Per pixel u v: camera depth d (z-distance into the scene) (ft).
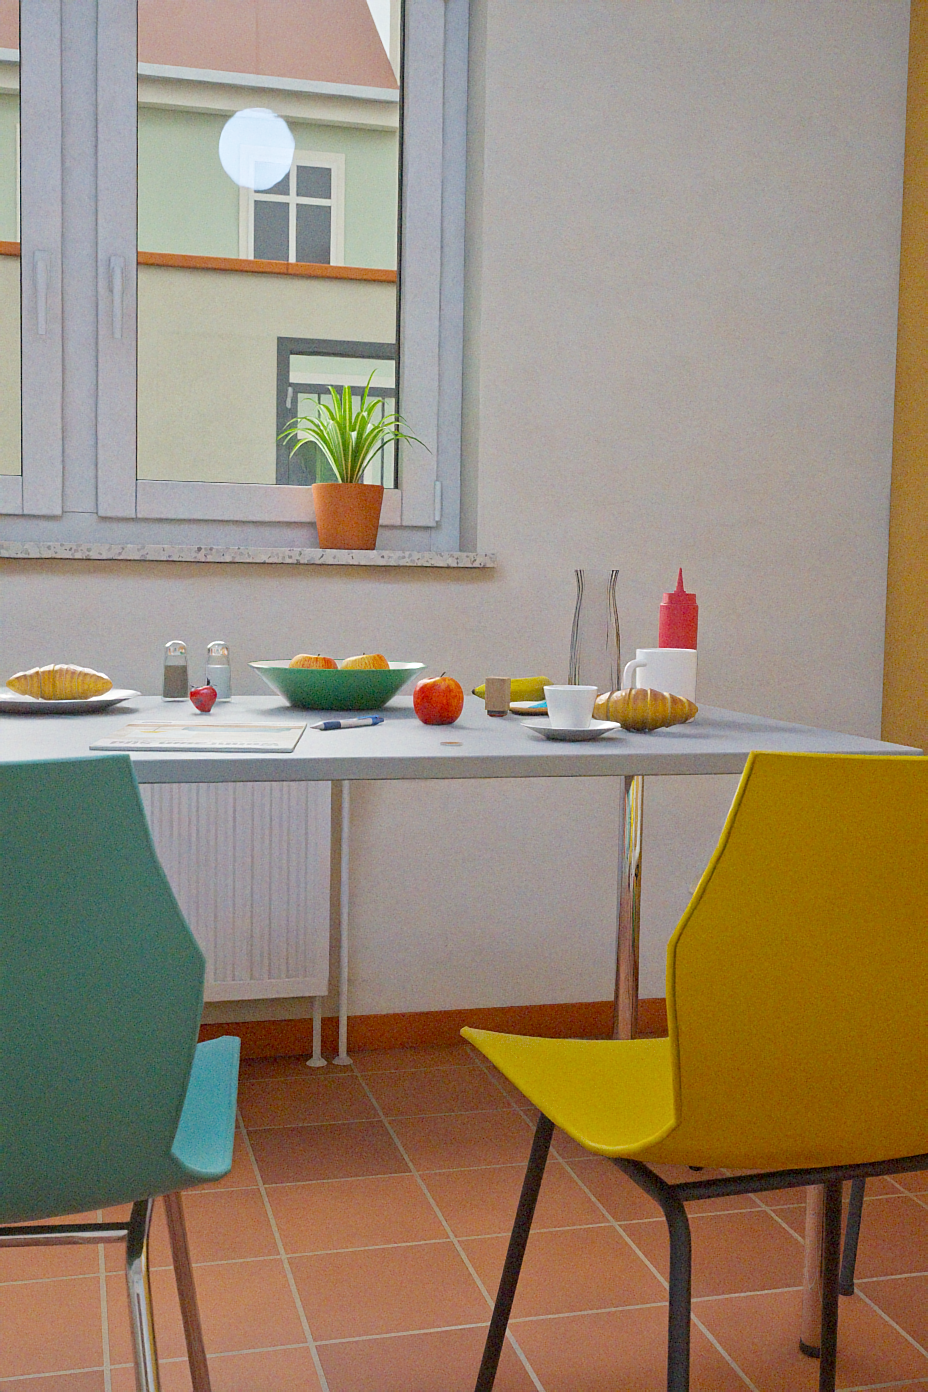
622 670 9.845
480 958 9.750
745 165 9.784
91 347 9.225
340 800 9.425
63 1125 3.305
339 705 6.730
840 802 3.521
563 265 9.520
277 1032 9.406
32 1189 3.361
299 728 5.751
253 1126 8.207
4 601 8.806
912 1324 6.130
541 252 9.476
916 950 3.664
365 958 9.550
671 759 5.299
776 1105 3.690
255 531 9.575
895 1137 3.839
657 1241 6.861
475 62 9.525
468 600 9.536
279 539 9.619
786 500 10.052
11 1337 5.890
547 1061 4.634
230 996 9.008
